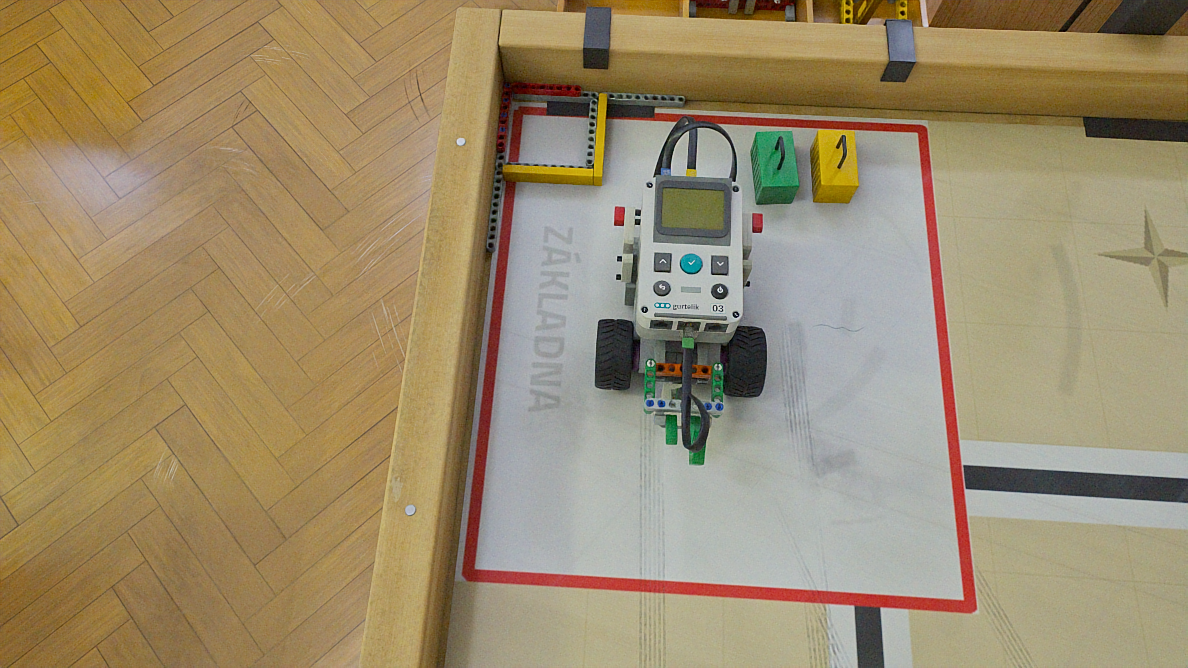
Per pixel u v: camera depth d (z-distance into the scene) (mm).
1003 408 659
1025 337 681
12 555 1304
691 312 564
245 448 1363
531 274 703
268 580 1288
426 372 603
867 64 707
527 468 642
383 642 537
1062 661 592
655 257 578
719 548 620
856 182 700
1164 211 723
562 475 640
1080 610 605
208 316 1448
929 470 641
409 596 547
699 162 742
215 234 1506
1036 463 643
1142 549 620
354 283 1471
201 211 1524
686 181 593
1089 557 618
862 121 757
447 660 593
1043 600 607
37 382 1405
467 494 635
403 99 1613
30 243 1500
